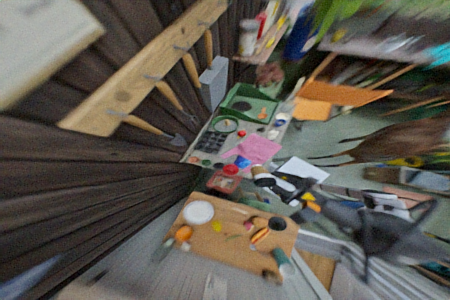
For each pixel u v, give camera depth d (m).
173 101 0.299
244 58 0.548
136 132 0.287
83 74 0.162
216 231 0.603
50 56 0.130
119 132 0.250
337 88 0.733
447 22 0.812
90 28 0.145
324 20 0.745
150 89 0.247
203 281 0.460
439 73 1.142
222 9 0.320
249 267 0.556
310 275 0.613
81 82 0.166
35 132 0.151
